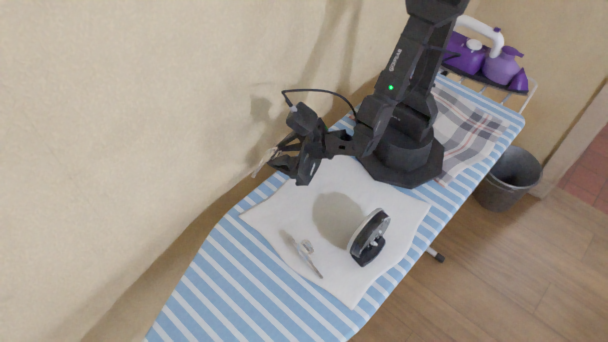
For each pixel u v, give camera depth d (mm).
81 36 512
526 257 1778
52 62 502
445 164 958
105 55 551
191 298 751
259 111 897
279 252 809
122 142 655
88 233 707
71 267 720
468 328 1585
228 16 679
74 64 525
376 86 699
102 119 603
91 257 745
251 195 897
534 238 1838
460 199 898
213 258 802
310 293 760
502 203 1846
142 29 572
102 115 599
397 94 680
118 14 533
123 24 546
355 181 924
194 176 848
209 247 817
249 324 723
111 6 520
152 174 749
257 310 739
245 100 838
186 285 767
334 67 1039
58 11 475
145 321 1018
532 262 1764
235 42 725
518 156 1883
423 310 1628
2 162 522
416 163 915
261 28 756
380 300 756
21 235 604
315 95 1044
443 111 1071
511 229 1866
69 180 617
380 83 694
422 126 849
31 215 599
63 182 611
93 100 574
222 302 747
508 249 1802
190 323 723
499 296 1667
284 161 788
